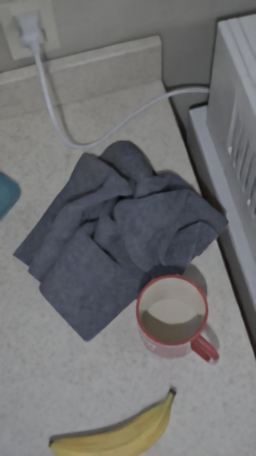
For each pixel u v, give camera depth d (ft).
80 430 2.716
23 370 2.805
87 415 2.738
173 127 3.206
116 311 2.872
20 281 2.944
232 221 3.245
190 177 3.112
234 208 3.269
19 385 2.783
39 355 2.828
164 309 2.873
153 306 2.878
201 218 2.946
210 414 2.734
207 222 2.942
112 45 3.027
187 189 2.899
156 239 2.896
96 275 2.890
